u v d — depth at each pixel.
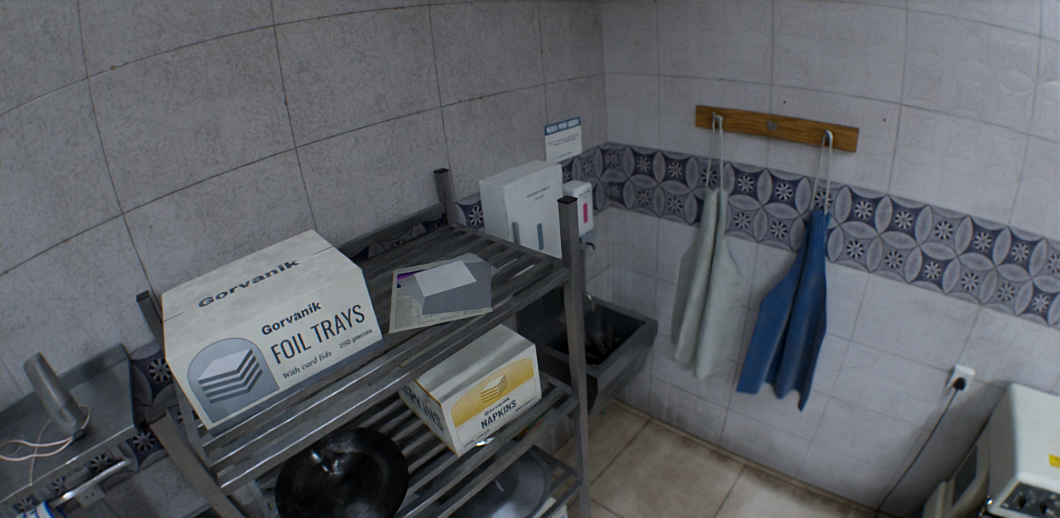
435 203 1.349
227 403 0.612
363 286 0.772
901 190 1.219
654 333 1.845
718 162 1.652
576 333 1.138
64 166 0.551
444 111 1.289
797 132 1.381
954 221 1.117
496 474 1.033
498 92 1.426
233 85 0.817
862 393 1.538
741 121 1.504
